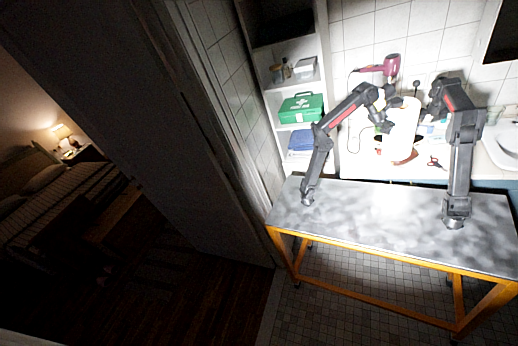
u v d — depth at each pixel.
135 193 2.623
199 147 1.084
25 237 2.457
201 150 1.095
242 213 1.417
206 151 1.089
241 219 1.471
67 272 2.303
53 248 2.193
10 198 3.118
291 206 1.230
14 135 3.393
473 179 1.112
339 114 0.901
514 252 0.784
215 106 0.954
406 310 1.294
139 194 2.581
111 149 1.394
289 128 1.429
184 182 1.386
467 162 0.795
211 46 0.934
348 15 1.170
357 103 0.889
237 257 2.028
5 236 2.556
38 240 2.094
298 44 1.323
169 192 1.552
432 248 0.871
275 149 1.604
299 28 1.043
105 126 1.241
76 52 0.921
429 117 1.367
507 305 1.334
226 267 2.082
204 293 1.965
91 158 4.014
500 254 0.792
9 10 0.891
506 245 0.805
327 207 1.154
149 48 0.797
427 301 1.460
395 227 0.973
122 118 1.135
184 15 0.774
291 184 1.351
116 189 2.817
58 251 2.229
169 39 0.780
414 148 1.280
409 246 0.901
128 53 0.831
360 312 1.527
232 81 1.083
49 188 3.141
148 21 0.762
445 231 0.901
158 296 2.076
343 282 1.692
